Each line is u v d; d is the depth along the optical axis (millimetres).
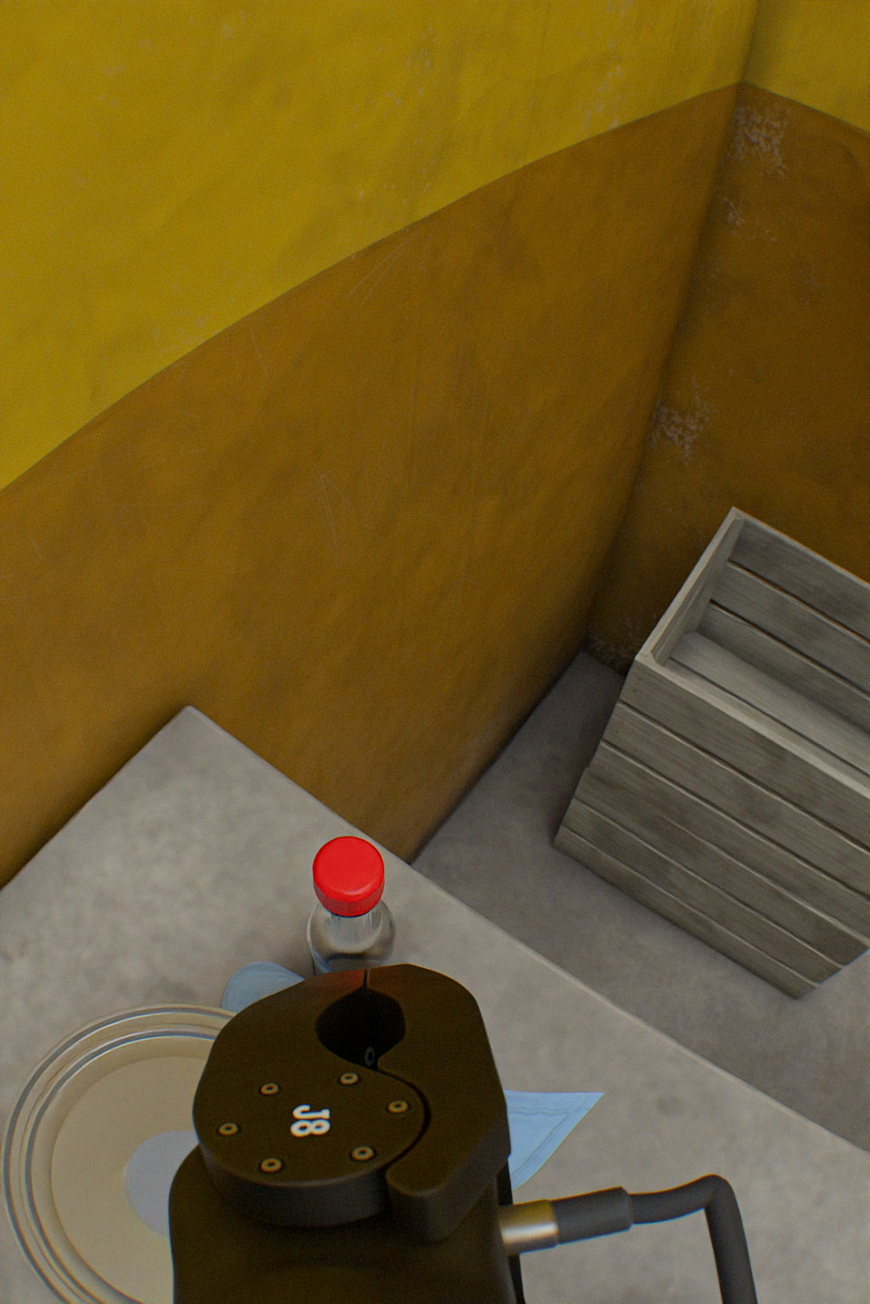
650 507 1397
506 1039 474
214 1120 153
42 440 369
